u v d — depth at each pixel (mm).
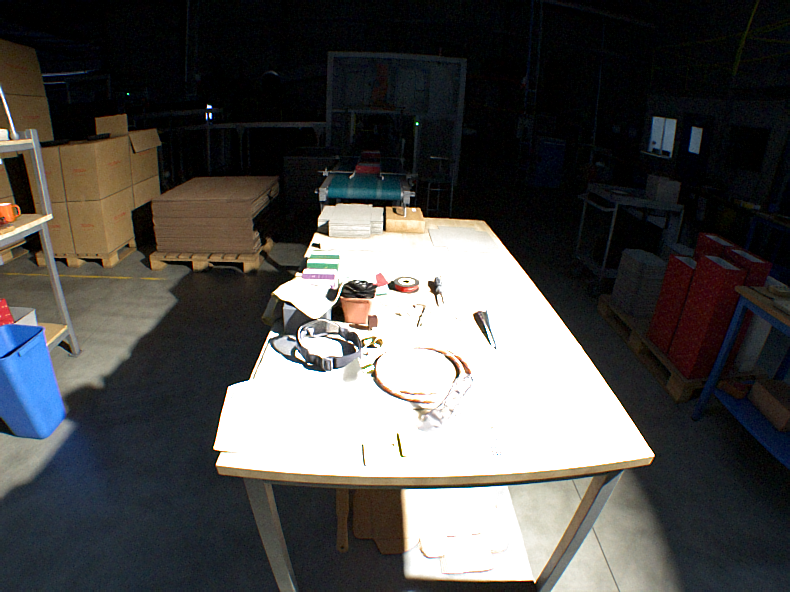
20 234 1691
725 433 1850
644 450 708
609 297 3089
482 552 1096
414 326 1125
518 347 1042
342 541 1058
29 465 1413
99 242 3344
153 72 16937
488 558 1075
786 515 1377
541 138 7615
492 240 1844
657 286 2702
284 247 4137
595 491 780
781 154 5239
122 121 3463
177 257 3444
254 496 723
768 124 5447
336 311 1178
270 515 748
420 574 1033
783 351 2640
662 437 1871
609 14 7536
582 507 823
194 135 7440
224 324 2719
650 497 1523
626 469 1693
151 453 1625
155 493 1431
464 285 1382
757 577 1163
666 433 1896
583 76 18026
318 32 16888
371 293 1093
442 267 1522
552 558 923
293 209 4808
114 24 15733
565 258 4304
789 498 1449
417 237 1825
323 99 18187
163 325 2638
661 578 1168
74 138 4957
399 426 775
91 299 2877
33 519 1212
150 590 1061
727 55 9545
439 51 6952
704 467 1646
